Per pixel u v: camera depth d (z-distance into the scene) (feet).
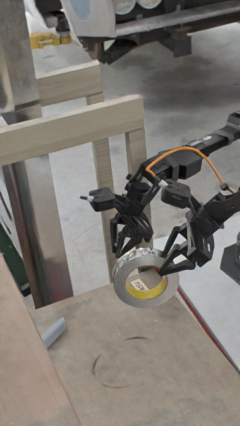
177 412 3.708
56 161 12.917
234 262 5.507
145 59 17.665
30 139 3.960
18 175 4.353
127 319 4.414
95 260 9.949
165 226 10.591
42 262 4.766
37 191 4.446
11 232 10.827
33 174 4.367
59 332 4.267
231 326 4.885
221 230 5.984
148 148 13.069
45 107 15.357
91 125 4.094
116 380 3.953
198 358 4.051
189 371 3.965
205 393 3.809
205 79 16.027
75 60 18.078
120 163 12.617
